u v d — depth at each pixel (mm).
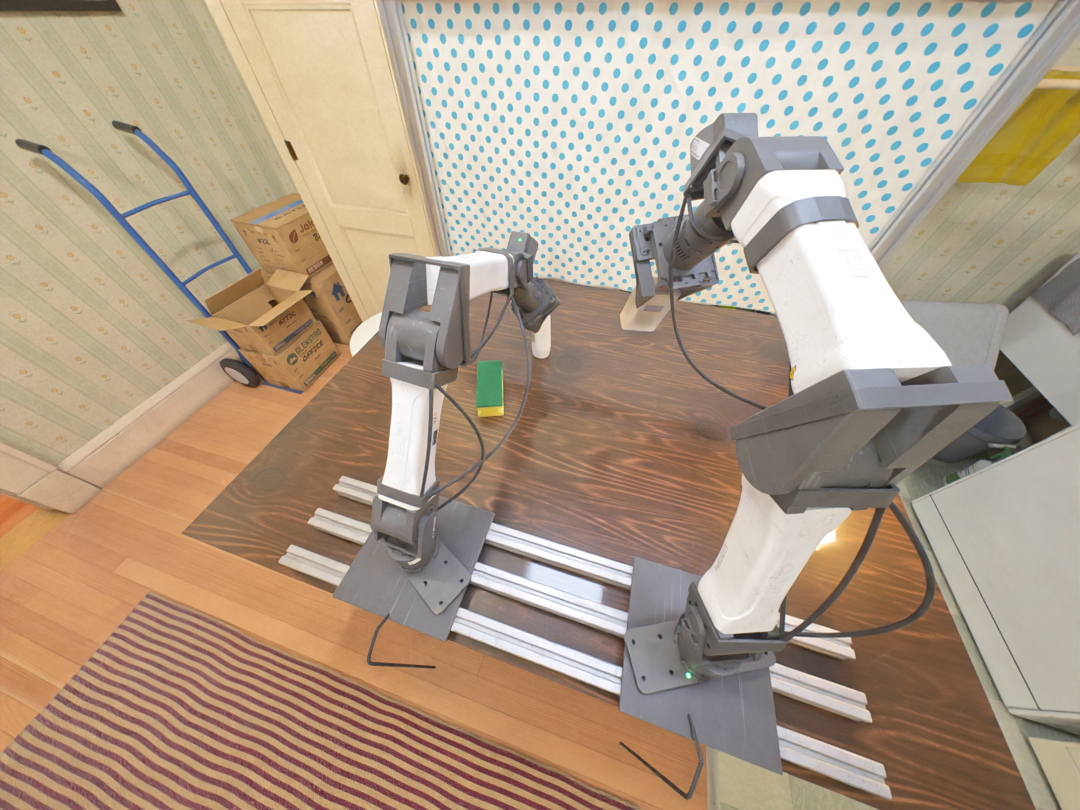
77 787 897
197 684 1036
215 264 1539
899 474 236
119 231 1363
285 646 1104
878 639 506
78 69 1184
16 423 1220
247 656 1078
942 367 196
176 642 1103
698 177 368
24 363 1209
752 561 309
